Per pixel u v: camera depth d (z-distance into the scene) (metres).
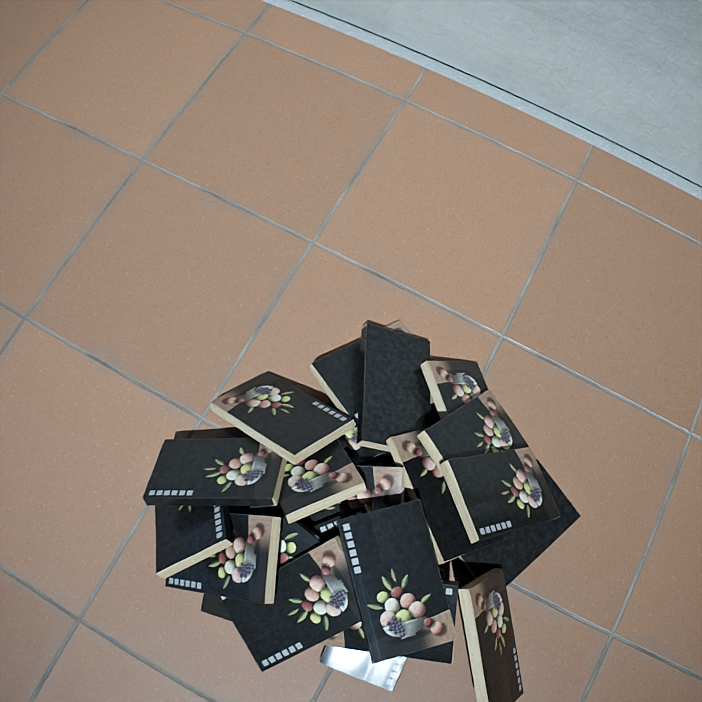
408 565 0.884
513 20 1.167
